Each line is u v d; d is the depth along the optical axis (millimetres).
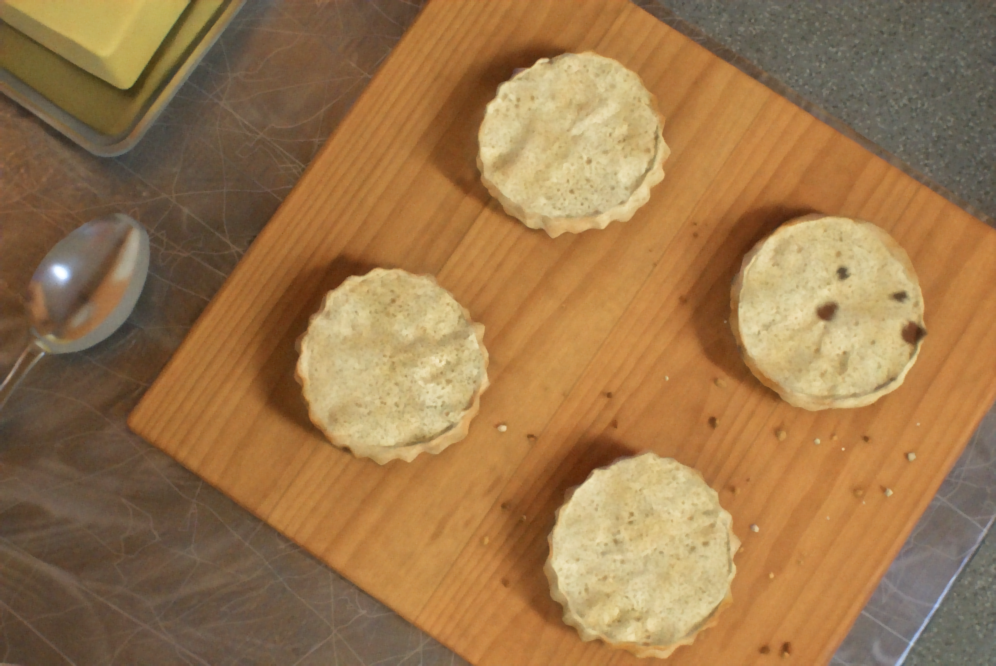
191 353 680
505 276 684
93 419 692
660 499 644
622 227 687
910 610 673
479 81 699
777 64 1659
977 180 1635
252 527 683
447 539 665
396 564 663
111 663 673
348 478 670
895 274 657
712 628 657
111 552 682
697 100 696
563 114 673
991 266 681
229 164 711
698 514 643
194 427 674
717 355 676
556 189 666
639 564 639
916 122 1646
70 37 677
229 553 681
